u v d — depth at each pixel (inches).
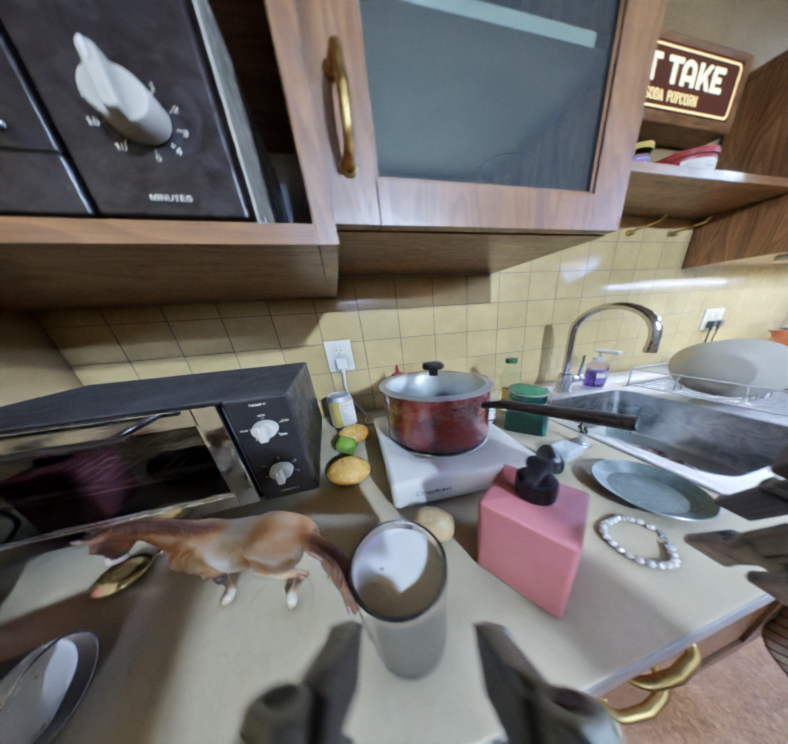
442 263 19.30
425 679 6.82
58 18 5.55
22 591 10.08
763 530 5.17
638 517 11.52
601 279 30.12
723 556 5.99
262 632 8.14
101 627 8.61
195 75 6.38
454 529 11.57
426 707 6.33
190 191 7.14
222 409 11.26
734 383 21.61
